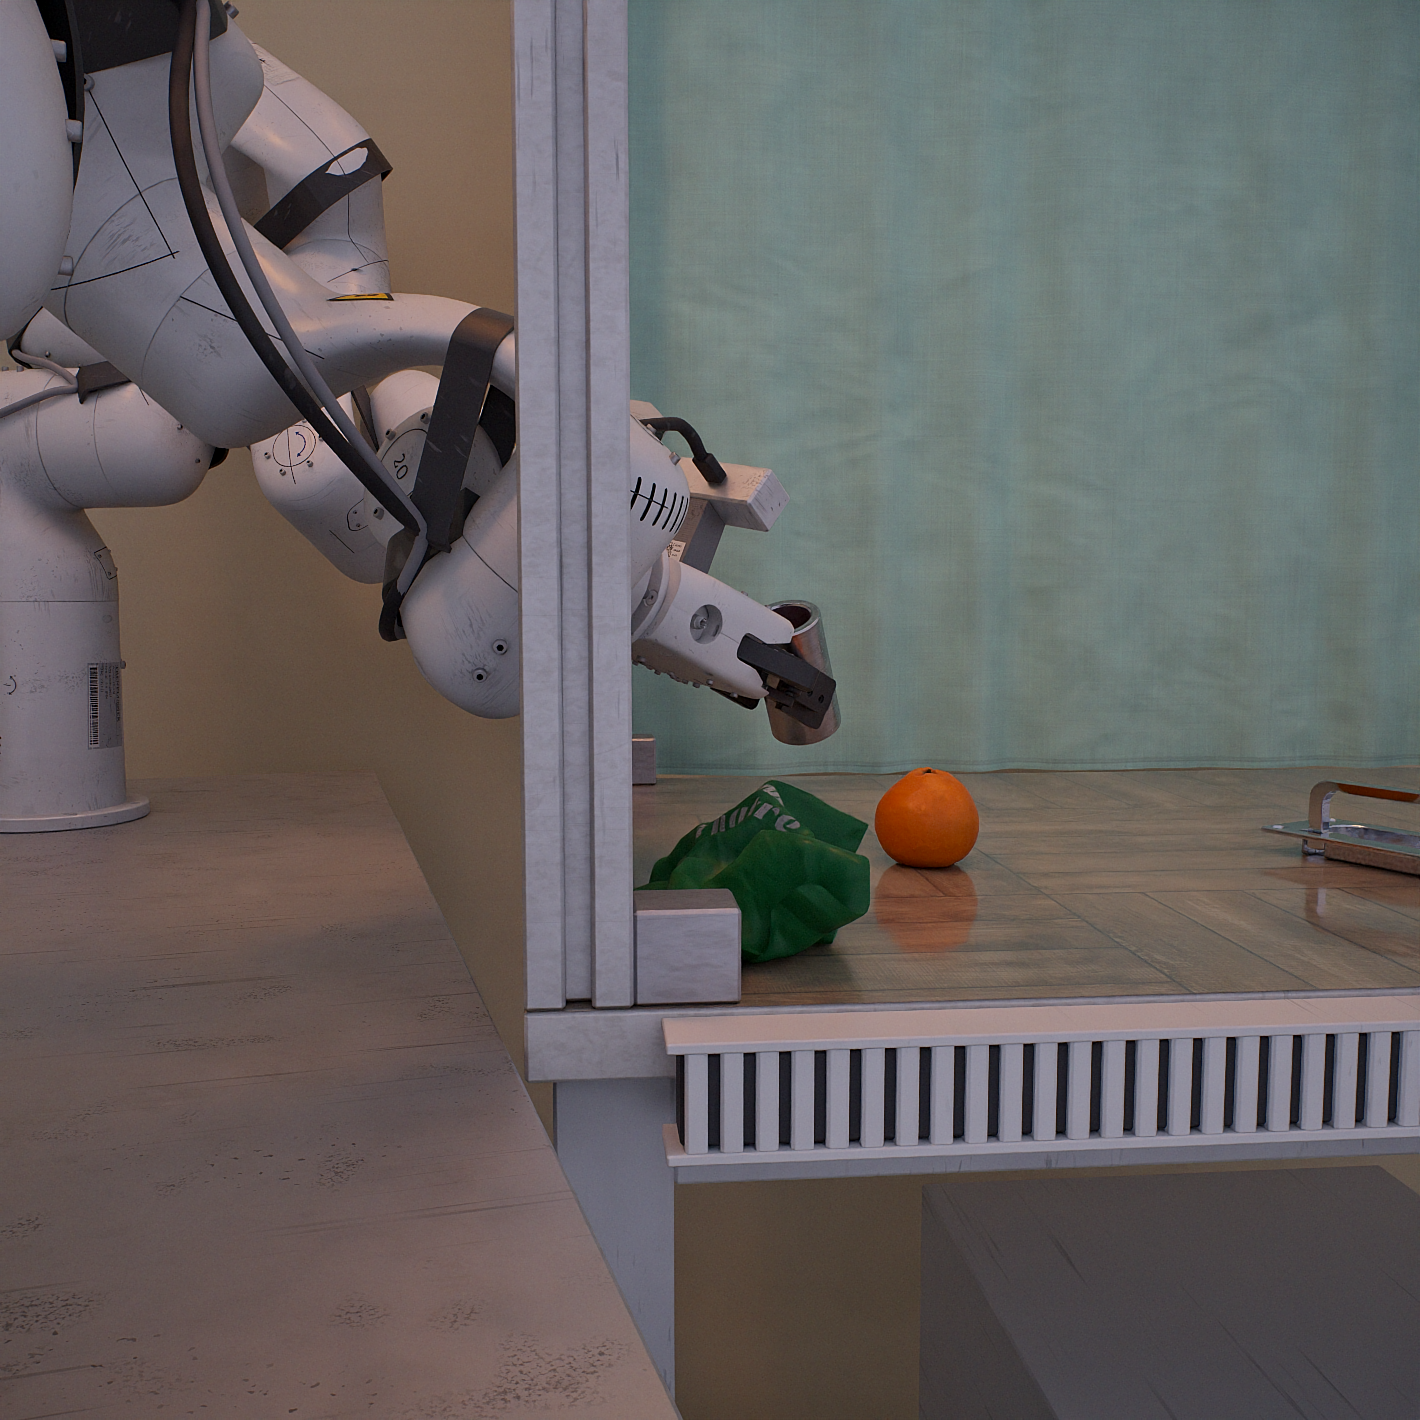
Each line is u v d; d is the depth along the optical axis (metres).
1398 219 1.125
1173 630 1.151
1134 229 1.113
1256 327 1.126
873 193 1.089
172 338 0.557
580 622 0.500
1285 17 1.104
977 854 0.794
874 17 1.077
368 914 0.702
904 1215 1.394
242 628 1.291
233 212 0.490
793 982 0.540
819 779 1.096
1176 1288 0.877
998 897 0.686
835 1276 1.394
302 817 0.992
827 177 1.092
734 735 1.115
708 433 1.094
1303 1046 0.502
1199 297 1.126
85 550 0.959
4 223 0.289
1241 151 1.116
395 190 1.265
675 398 1.095
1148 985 0.536
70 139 0.305
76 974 0.595
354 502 0.921
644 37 1.069
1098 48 1.095
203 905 0.722
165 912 0.706
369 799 1.074
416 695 1.309
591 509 0.488
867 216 1.092
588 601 0.492
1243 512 1.142
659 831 0.868
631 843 0.502
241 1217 0.367
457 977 0.590
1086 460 1.125
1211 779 1.094
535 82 0.473
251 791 1.116
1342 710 1.165
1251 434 1.135
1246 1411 0.747
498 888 1.332
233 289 0.477
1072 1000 0.522
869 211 1.091
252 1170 0.396
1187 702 1.158
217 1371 0.295
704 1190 1.376
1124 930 0.620
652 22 1.068
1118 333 1.118
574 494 0.496
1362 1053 0.505
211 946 0.640
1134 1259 0.915
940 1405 0.982
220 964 0.610
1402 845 0.781
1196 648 1.155
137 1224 0.363
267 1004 0.552
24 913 0.705
